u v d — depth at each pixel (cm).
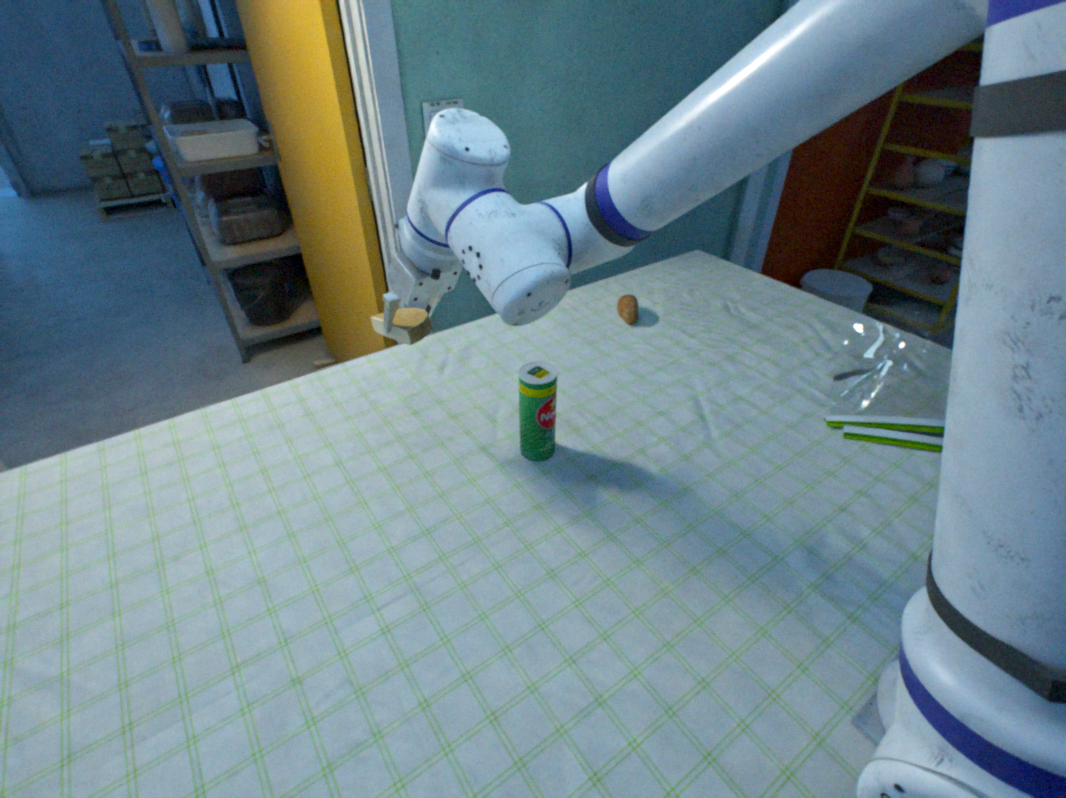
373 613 74.7
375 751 61.0
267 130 287.7
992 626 31.2
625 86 167.7
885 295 330.5
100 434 225.6
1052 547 27.2
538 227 63.9
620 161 60.7
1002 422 27.3
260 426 107.2
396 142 136.7
